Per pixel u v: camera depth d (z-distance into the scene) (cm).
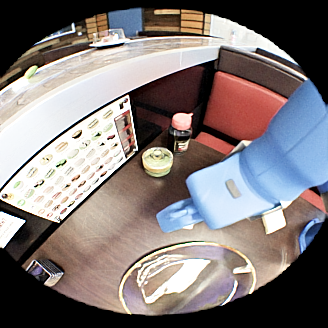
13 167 16.5
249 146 13.9
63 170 27.5
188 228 34.4
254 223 34.1
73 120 22.1
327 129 5.2
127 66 23.1
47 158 22.8
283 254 26.2
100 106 25.0
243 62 45.4
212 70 60.0
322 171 6.5
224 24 123.3
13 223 20.2
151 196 40.4
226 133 80.9
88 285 24.2
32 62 160.9
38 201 24.9
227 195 12.8
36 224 27.7
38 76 25.8
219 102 67.4
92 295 22.2
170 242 32.8
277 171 10.1
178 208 17.4
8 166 15.6
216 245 29.8
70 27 156.4
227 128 77.0
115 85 24.4
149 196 40.4
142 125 43.9
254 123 63.8
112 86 24.0
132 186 42.2
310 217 31.6
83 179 34.4
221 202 12.5
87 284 24.4
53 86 19.6
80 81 18.4
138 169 45.5
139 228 35.1
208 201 12.7
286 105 8.7
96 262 28.9
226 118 72.3
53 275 20.5
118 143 38.1
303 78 32.0
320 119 5.5
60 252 29.5
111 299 22.0
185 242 32.6
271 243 29.5
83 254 30.0
